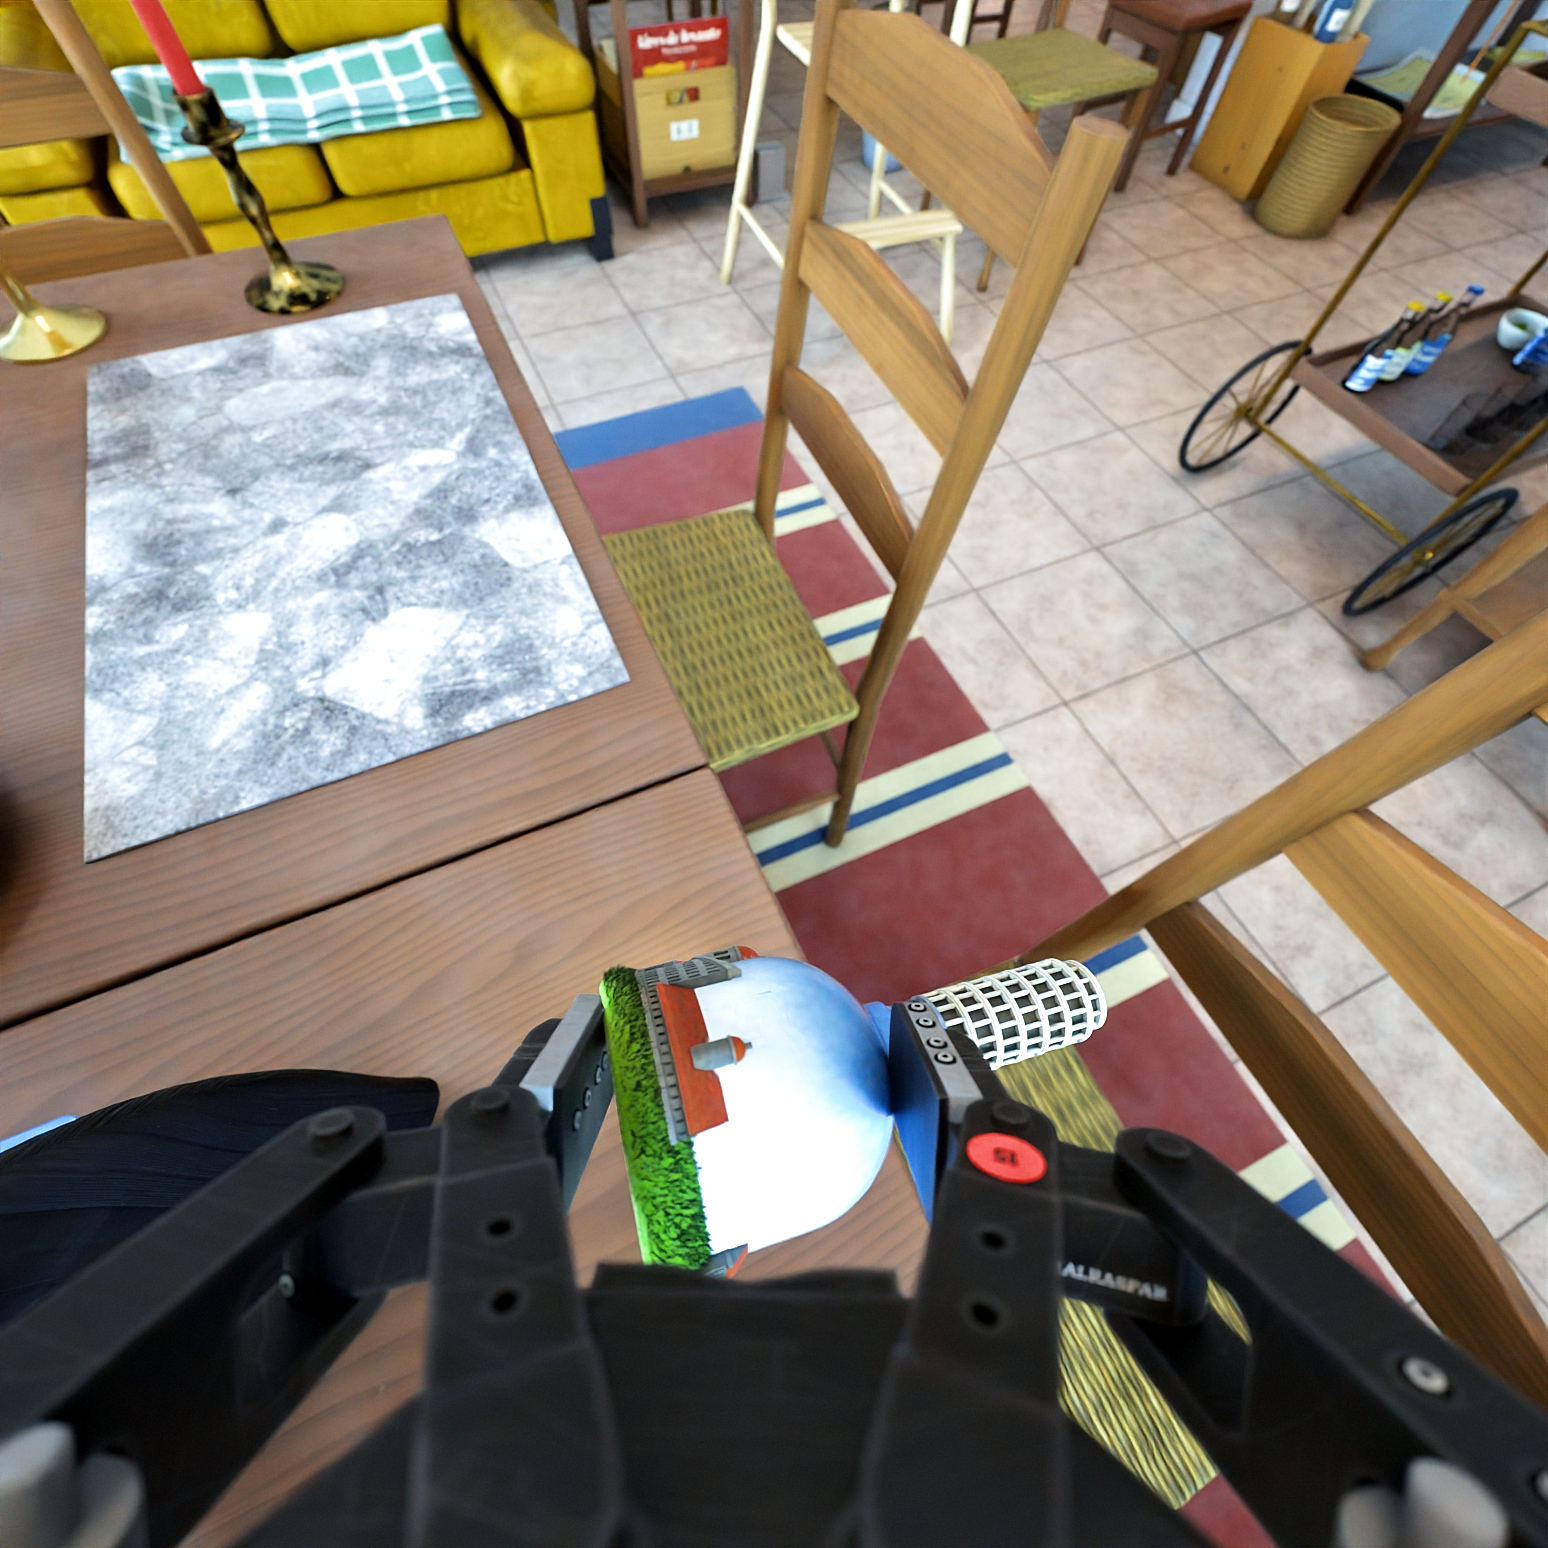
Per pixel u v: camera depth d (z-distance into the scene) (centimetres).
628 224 231.2
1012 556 160.2
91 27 172.0
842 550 159.4
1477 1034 35.0
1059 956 62.8
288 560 51.9
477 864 40.8
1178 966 51.5
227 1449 6.9
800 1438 5.3
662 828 42.2
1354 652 148.4
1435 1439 5.4
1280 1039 45.5
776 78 293.9
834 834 117.8
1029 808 128.2
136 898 39.4
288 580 50.9
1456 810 130.4
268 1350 7.9
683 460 173.4
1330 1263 7.1
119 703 45.4
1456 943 34.6
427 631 48.9
